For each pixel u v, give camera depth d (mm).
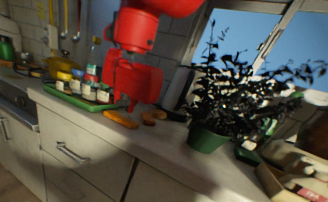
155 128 449
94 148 428
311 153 389
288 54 549
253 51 620
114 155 394
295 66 551
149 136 373
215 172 295
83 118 376
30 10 1061
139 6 236
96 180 486
